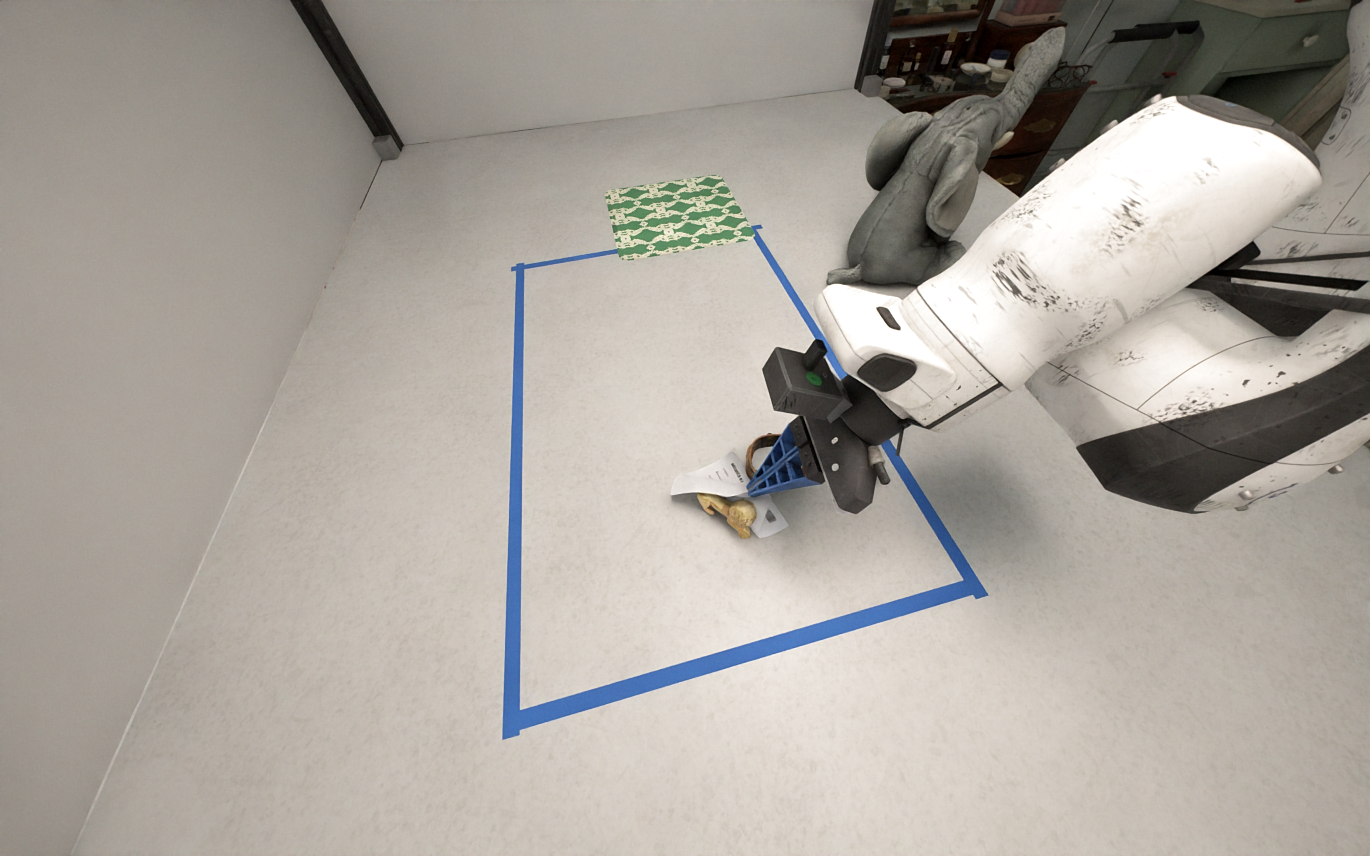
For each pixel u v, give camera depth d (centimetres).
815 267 66.1
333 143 77.1
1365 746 30.8
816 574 38.9
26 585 30.0
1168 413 20.1
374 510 43.9
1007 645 35.2
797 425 33.7
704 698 33.6
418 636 36.8
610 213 76.9
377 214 79.4
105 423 36.3
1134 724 31.9
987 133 47.9
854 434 28.3
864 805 29.7
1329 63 163.5
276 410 52.2
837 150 89.8
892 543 40.4
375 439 49.2
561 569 39.8
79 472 34.0
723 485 39.6
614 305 62.1
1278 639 34.9
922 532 41.0
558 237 73.1
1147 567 38.5
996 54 148.8
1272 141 15.0
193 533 41.1
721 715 32.9
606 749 31.9
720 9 91.4
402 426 50.2
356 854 28.9
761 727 32.4
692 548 40.7
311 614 38.1
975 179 50.9
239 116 57.5
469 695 34.1
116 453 36.6
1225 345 19.6
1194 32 153.1
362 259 70.8
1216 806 29.1
